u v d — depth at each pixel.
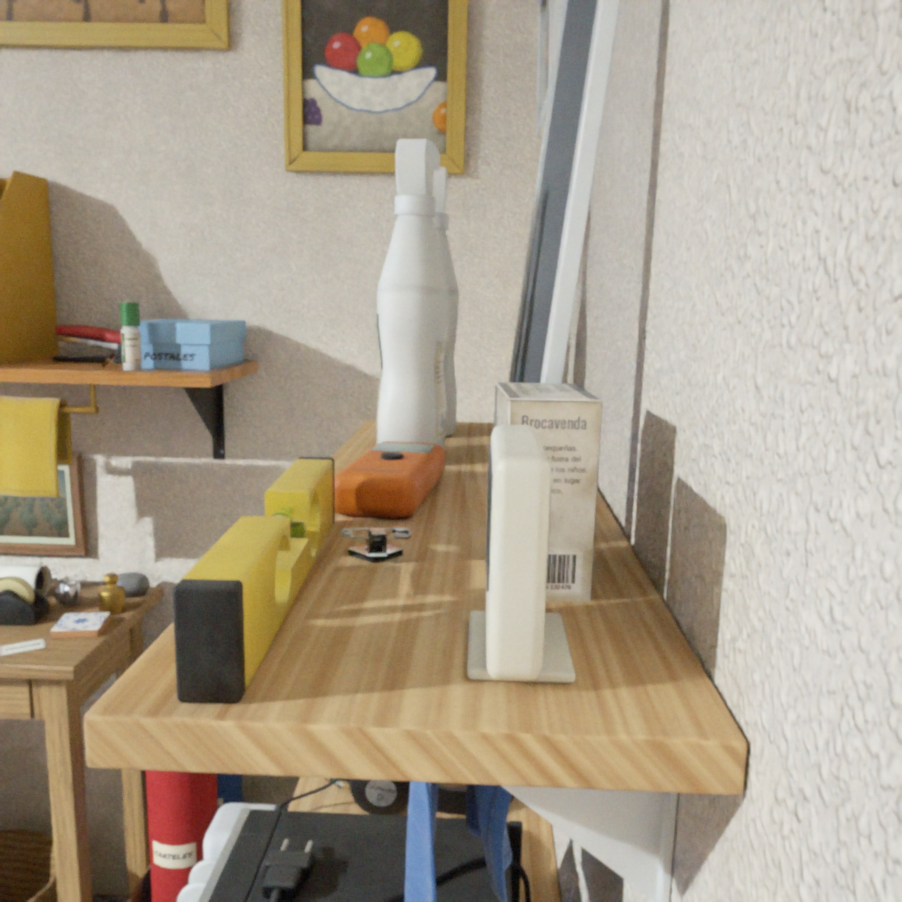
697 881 0.326
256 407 1.478
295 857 0.627
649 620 0.367
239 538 0.331
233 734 0.273
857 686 0.196
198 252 1.432
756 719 0.264
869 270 0.196
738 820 0.279
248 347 1.459
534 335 0.646
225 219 1.420
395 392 0.675
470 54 1.356
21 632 1.313
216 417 1.469
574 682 0.306
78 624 1.315
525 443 0.307
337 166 1.379
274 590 0.335
